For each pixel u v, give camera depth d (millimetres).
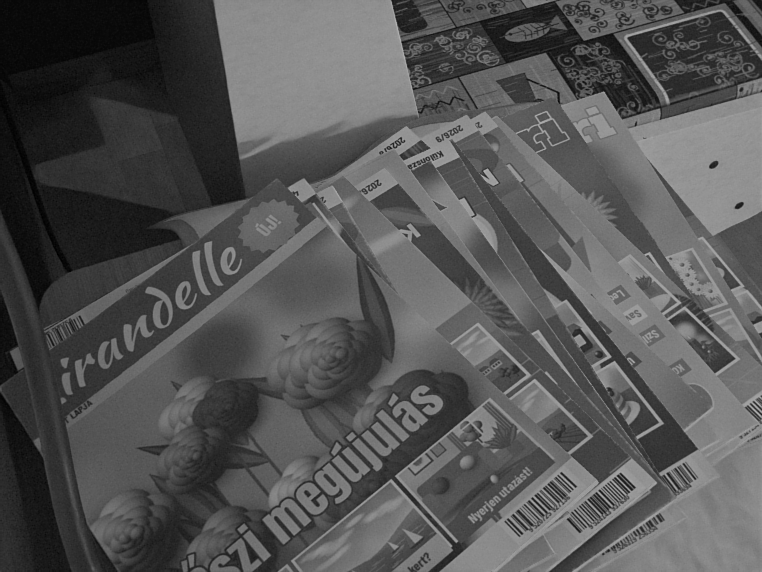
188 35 953
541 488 553
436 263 681
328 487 580
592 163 758
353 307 643
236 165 876
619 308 676
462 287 667
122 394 644
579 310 667
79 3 1614
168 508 594
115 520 596
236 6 745
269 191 705
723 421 626
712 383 640
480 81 1043
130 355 659
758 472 653
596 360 647
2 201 1106
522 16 1095
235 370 637
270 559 564
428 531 554
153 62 1718
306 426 605
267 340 644
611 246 714
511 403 585
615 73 1049
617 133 785
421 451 581
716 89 1047
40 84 1676
